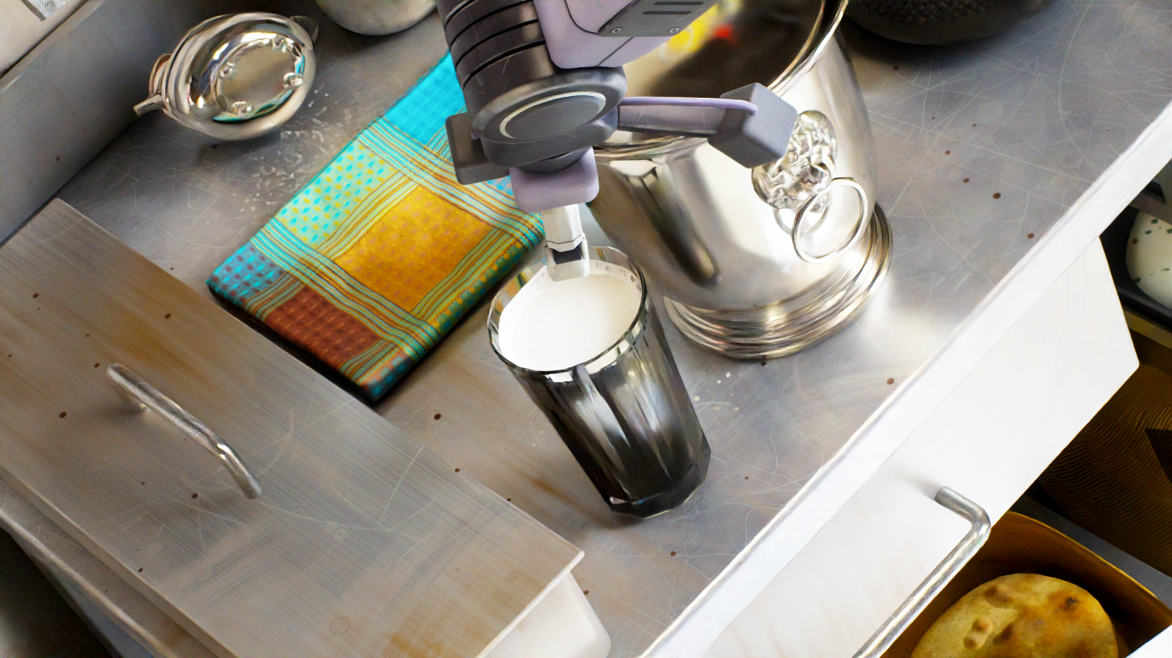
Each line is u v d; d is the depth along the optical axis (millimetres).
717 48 1406
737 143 1096
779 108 1099
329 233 1706
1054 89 1592
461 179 1132
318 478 1474
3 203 1812
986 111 1599
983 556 2156
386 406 1612
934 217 1561
